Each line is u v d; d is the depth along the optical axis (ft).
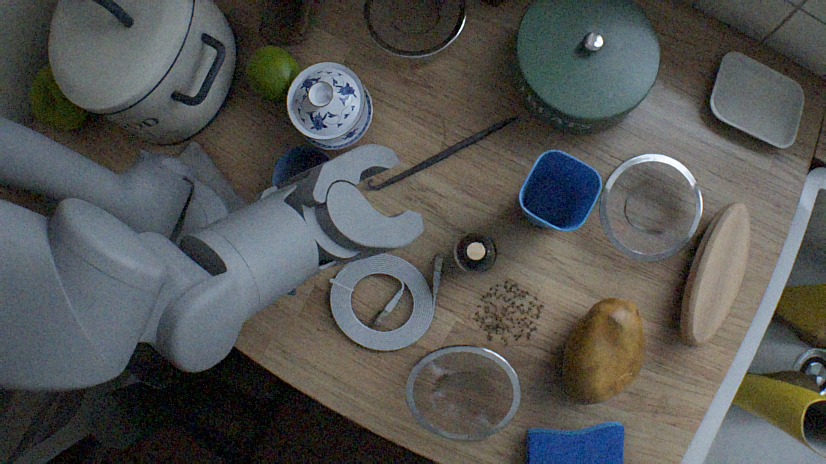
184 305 0.768
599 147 1.965
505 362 1.606
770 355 2.331
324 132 1.799
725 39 2.123
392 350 1.693
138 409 2.937
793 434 1.540
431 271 1.803
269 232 1.064
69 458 3.501
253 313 0.966
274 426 3.906
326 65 1.887
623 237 1.844
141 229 1.347
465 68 2.075
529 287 1.783
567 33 1.879
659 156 1.864
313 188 1.192
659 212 1.873
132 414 3.167
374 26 2.135
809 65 2.032
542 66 1.839
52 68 1.492
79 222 0.607
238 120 1.992
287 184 1.368
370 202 1.890
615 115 1.783
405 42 2.021
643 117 2.006
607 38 1.873
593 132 1.972
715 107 1.988
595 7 1.918
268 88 1.880
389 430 1.569
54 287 0.556
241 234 1.012
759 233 1.830
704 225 1.851
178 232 1.567
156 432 3.799
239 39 2.115
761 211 1.862
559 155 1.649
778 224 1.839
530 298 1.768
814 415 1.760
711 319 1.576
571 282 1.788
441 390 1.638
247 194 1.888
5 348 0.527
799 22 1.860
